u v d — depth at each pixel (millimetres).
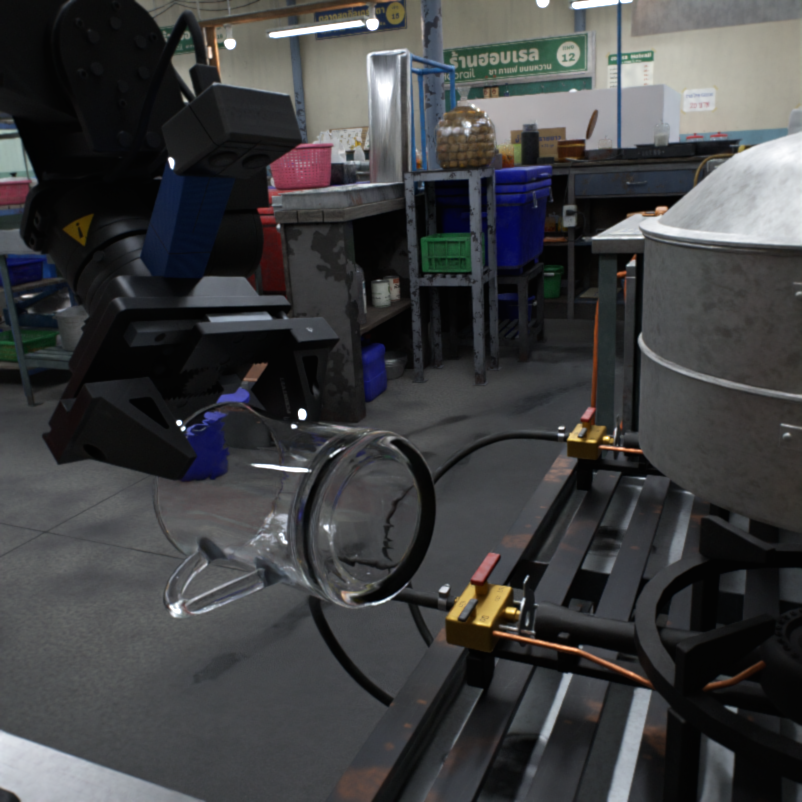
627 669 775
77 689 1609
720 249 505
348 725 1463
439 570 1996
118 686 1612
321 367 413
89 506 2504
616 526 1348
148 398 344
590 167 4552
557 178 5133
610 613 958
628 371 2173
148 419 334
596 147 5432
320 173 3689
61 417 339
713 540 813
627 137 5336
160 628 1810
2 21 349
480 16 8539
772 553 748
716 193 555
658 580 789
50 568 2118
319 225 2963
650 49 7957
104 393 329
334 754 1393
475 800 700
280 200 3429
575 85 8219
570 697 815
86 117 368
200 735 1459
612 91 5290
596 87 8268
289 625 1794
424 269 3555
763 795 678
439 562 2035
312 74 9527
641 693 933
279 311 413
